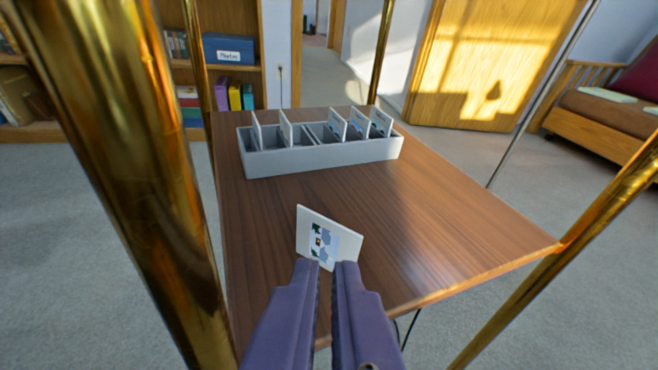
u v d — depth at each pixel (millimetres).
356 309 76
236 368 111
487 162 1685
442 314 810
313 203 249
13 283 755
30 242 870
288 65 1639
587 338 795
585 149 2036
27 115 1310
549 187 1507
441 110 1992
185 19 320
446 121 2049
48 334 660
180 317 69
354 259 167
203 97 382
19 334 654
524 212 1285
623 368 734
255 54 1464
